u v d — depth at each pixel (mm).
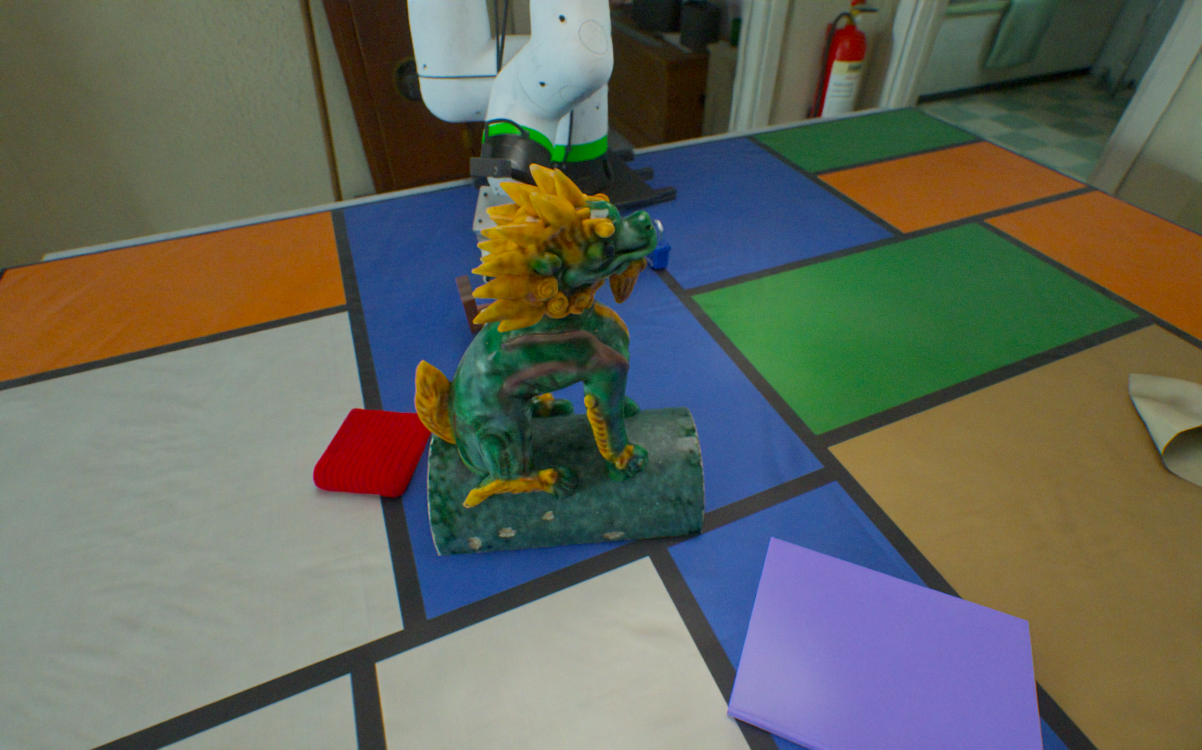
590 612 548
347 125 1754
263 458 680
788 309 889
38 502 636
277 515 624
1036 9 3666
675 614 547
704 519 622
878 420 724
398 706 489
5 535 606
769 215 1102
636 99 3134
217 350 820
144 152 1599
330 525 616
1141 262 988
